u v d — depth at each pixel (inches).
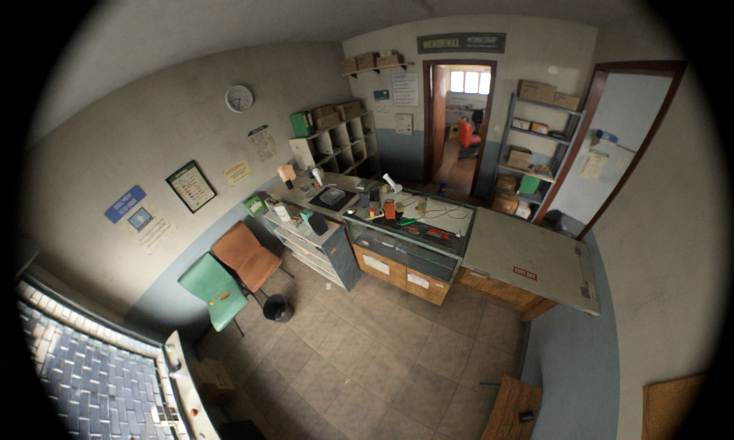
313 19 41.15
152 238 41.78
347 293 78.80
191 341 60.68
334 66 83.74
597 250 29.43
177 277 53.01
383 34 66.83
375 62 76.30
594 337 21.52
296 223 62.54
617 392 10.50
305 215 58.01
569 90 41.86
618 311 17.80
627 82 22.69
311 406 47.27
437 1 35.02
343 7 36.68
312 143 95.24
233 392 49.22
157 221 42.44
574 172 61.58
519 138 71.00
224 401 45.50
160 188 40.81
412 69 75.81
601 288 24.67
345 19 47.13
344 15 43.21
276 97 66.81
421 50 65.52
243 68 48.45
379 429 40.80
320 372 56.06
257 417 43.26
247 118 60.44
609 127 38.26
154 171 37.28
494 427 26.04
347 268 71.34
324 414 45.25
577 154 55.75
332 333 66.71
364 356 59.15
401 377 52.26
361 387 51.41
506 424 25.64
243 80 51.11
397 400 46.94
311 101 83.45
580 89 38.42
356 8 38.86
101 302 25.23
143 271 39.95
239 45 40.70
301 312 74.46
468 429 36.09
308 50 66.42
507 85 57.62
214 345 63.80
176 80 31.45
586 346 22.65
